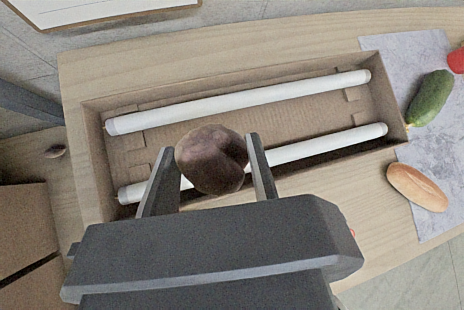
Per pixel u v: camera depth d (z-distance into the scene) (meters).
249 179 0.293
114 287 0.056
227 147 0.131
